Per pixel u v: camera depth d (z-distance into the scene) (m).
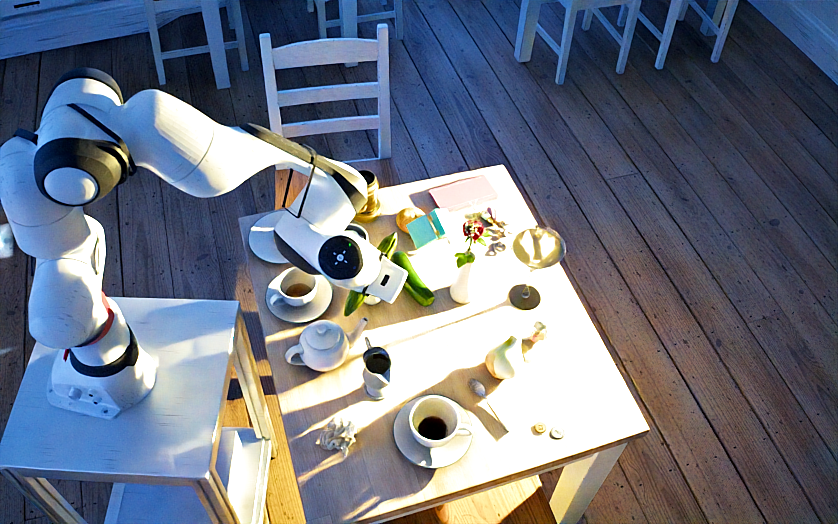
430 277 1.658
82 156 0.888
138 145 0.947
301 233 1.157
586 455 1.415
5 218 2.701
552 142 3.110
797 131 3.259
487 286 1.648
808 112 3.361
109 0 3.366
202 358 1.481
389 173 2.292
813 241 2.808
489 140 3.100
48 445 1.335
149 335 1.510
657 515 2.065
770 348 2.464
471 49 3.534
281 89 3.269
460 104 3.250
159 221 2.724
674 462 2.178
